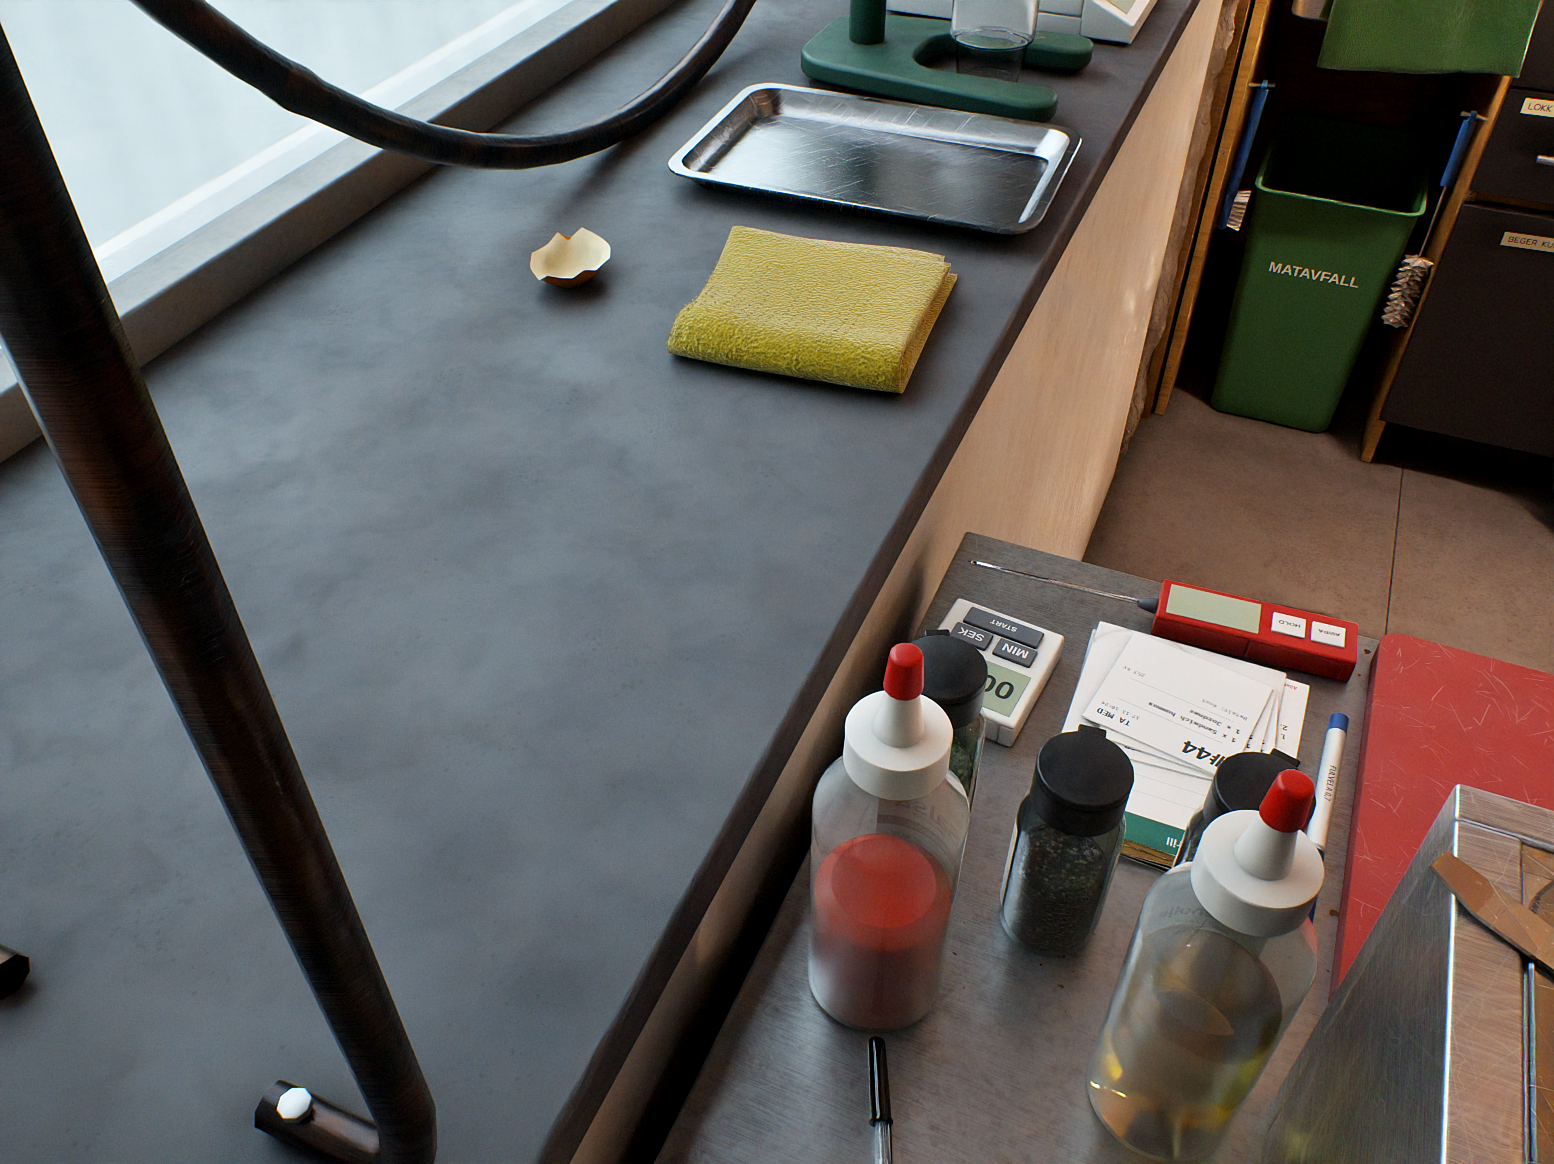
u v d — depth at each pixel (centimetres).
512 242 94.1
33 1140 44.7
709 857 53.6
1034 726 68.5
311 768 57.1
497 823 54.8
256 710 25.9
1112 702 68.3
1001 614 72.3
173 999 48.7
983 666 56.4
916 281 85.2
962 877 61.3
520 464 73.9
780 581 66.3
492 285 89.4
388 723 59.1
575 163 104.2
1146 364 227.1
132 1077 46.4
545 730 58.7
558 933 50.8
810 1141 51.9
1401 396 218.5
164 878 52.8
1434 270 205.0
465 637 63.3
